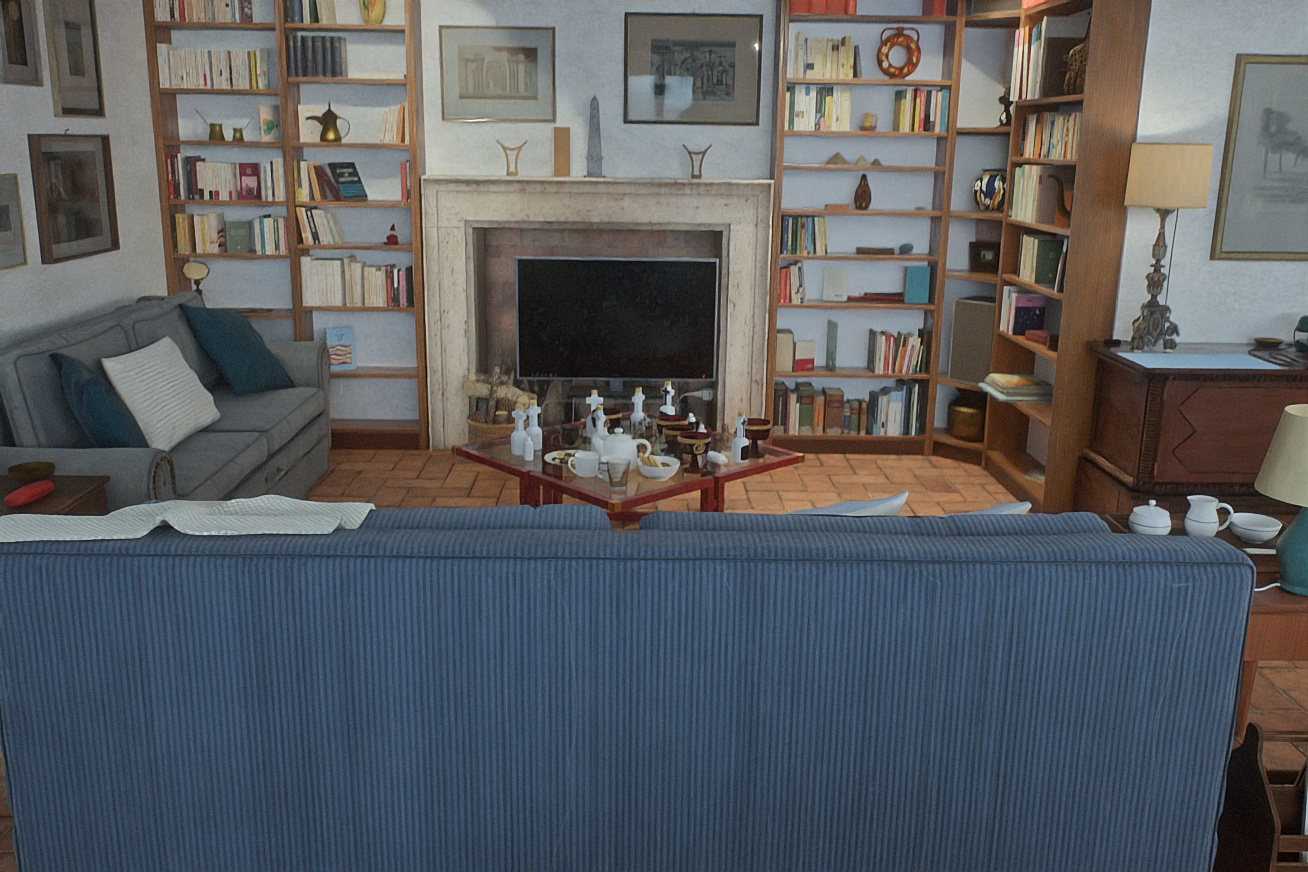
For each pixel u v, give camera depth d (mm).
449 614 2060
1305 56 4281
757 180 5491
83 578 2038
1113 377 4426
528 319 5544
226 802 2145
